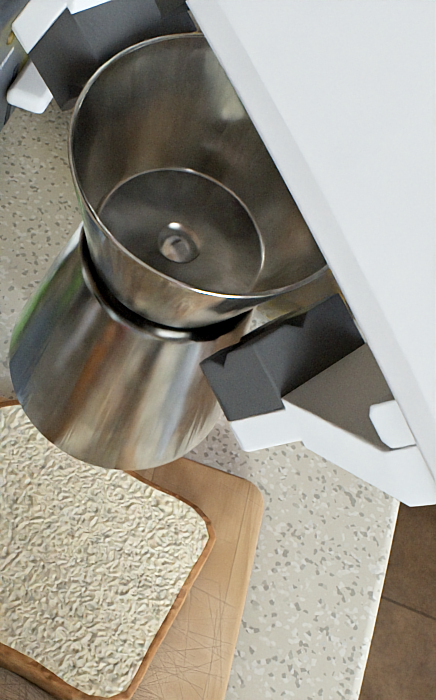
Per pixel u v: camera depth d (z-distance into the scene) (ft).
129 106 0.474
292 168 0.347
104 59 0.447
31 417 0.647
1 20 1.476
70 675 1.316
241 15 0.324
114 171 0.506
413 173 0.305
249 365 0.478
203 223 0.519
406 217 0.317
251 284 0.516
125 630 1.358
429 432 0.361
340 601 1.548
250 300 0.433
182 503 1.461
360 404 0.454
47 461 1.453
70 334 0.555
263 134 0.351
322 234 0.354
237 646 1.483
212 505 1.520
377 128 0.306
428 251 0.317
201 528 1.448
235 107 0.484
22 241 1.761
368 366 0.476
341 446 0.449
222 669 1.404
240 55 0.335
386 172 0.313
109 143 0.485
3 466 1.437
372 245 0.335
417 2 0.270
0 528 1.393
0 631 1.326
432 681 4.981
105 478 1.457
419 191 0.307
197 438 0.649
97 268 0.494
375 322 0.355
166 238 0.512
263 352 0.470
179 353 0.527
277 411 0.478
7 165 1.842
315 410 0.458
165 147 0.510
